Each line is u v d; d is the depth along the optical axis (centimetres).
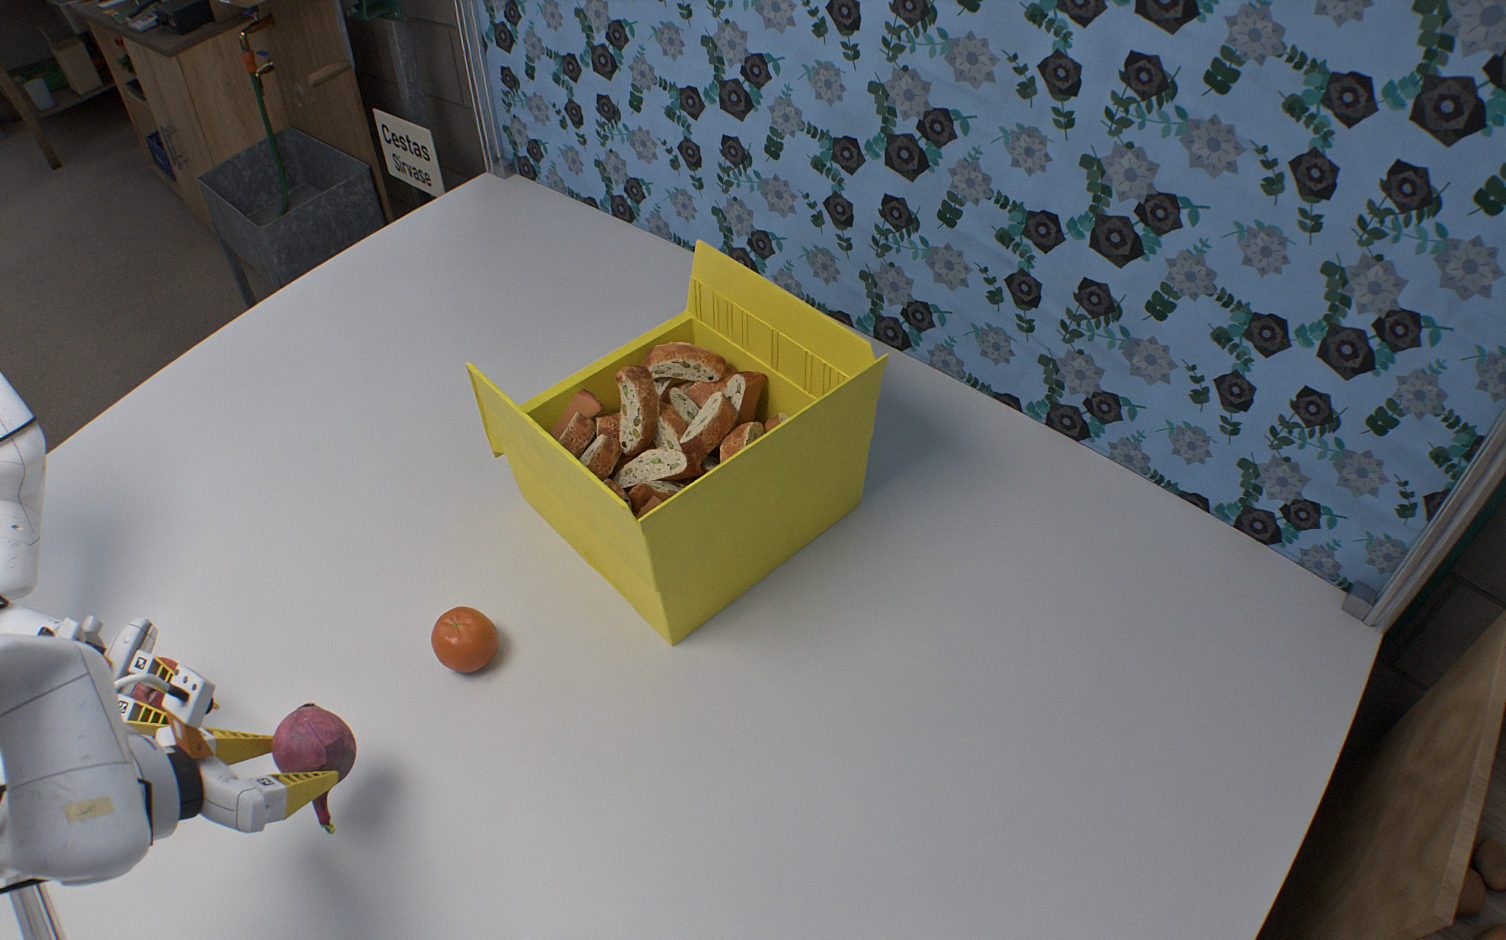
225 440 104.2
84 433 106.5
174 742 54.4
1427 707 82.1
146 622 68.4
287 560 90.6
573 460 72.0
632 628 84.9
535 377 110.3
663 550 72.7
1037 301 93.3
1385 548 78.3
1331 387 74.0
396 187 228.7
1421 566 73.7
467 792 72.9
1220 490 90.3
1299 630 82.0
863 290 110.3
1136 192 77.4
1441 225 57.8
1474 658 74.9
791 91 98.1
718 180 115.7
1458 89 51.1
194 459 101.9
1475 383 62.5
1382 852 70.5
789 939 64.4
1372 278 65.1
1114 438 96.9
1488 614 88.0
